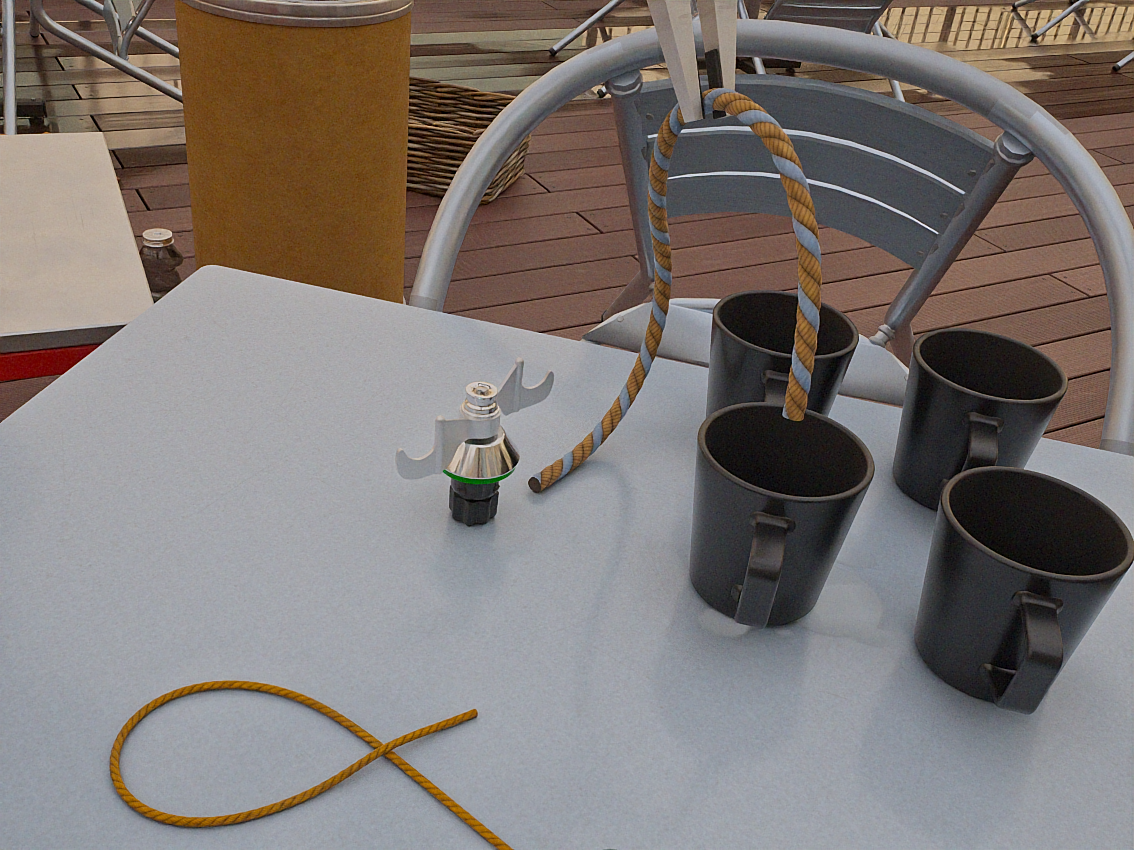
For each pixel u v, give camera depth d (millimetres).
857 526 686
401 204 2224
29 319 837
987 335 719
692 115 555
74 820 463
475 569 617
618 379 804
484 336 836
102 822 464
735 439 619
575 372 806
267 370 766
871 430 781
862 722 552
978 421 655
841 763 529
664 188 637
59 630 549
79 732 500
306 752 503
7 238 942
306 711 523
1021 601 524
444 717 528
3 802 467
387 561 615
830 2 3729
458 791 494
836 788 517
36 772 481
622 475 706
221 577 592
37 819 462
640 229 1097
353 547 622
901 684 577
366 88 1999
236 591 584
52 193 1025
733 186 1035
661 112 943
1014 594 526
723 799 505
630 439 741
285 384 754
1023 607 521
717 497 567
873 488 722
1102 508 567
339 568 607
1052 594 521
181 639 552
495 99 3094
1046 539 594
